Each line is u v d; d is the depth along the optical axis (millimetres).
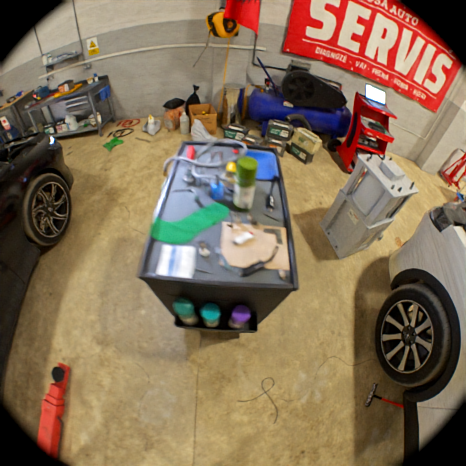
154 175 2216
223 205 771
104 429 846
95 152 2483
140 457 773
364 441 850
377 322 1338
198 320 855
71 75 2157
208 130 2689
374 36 1583
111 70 2263
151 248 657
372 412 987
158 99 2814
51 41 1554
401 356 1084
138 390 1072
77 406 896
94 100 2311
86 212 1872
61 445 669
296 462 814
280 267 646
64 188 1600
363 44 1749
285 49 2061
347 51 1912
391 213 1399
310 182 2330
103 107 2799
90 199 1975
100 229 1771
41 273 1436
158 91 2693
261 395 1129
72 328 1233
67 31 1519
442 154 2665
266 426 994
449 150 2533
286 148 2702
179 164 897
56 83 2191
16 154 1492
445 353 641
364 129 1953
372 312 1485
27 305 1239
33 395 829
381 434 859
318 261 1748
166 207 753
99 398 977
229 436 945
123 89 2582
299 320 1452
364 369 1207
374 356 1262
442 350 662
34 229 1241
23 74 1817
